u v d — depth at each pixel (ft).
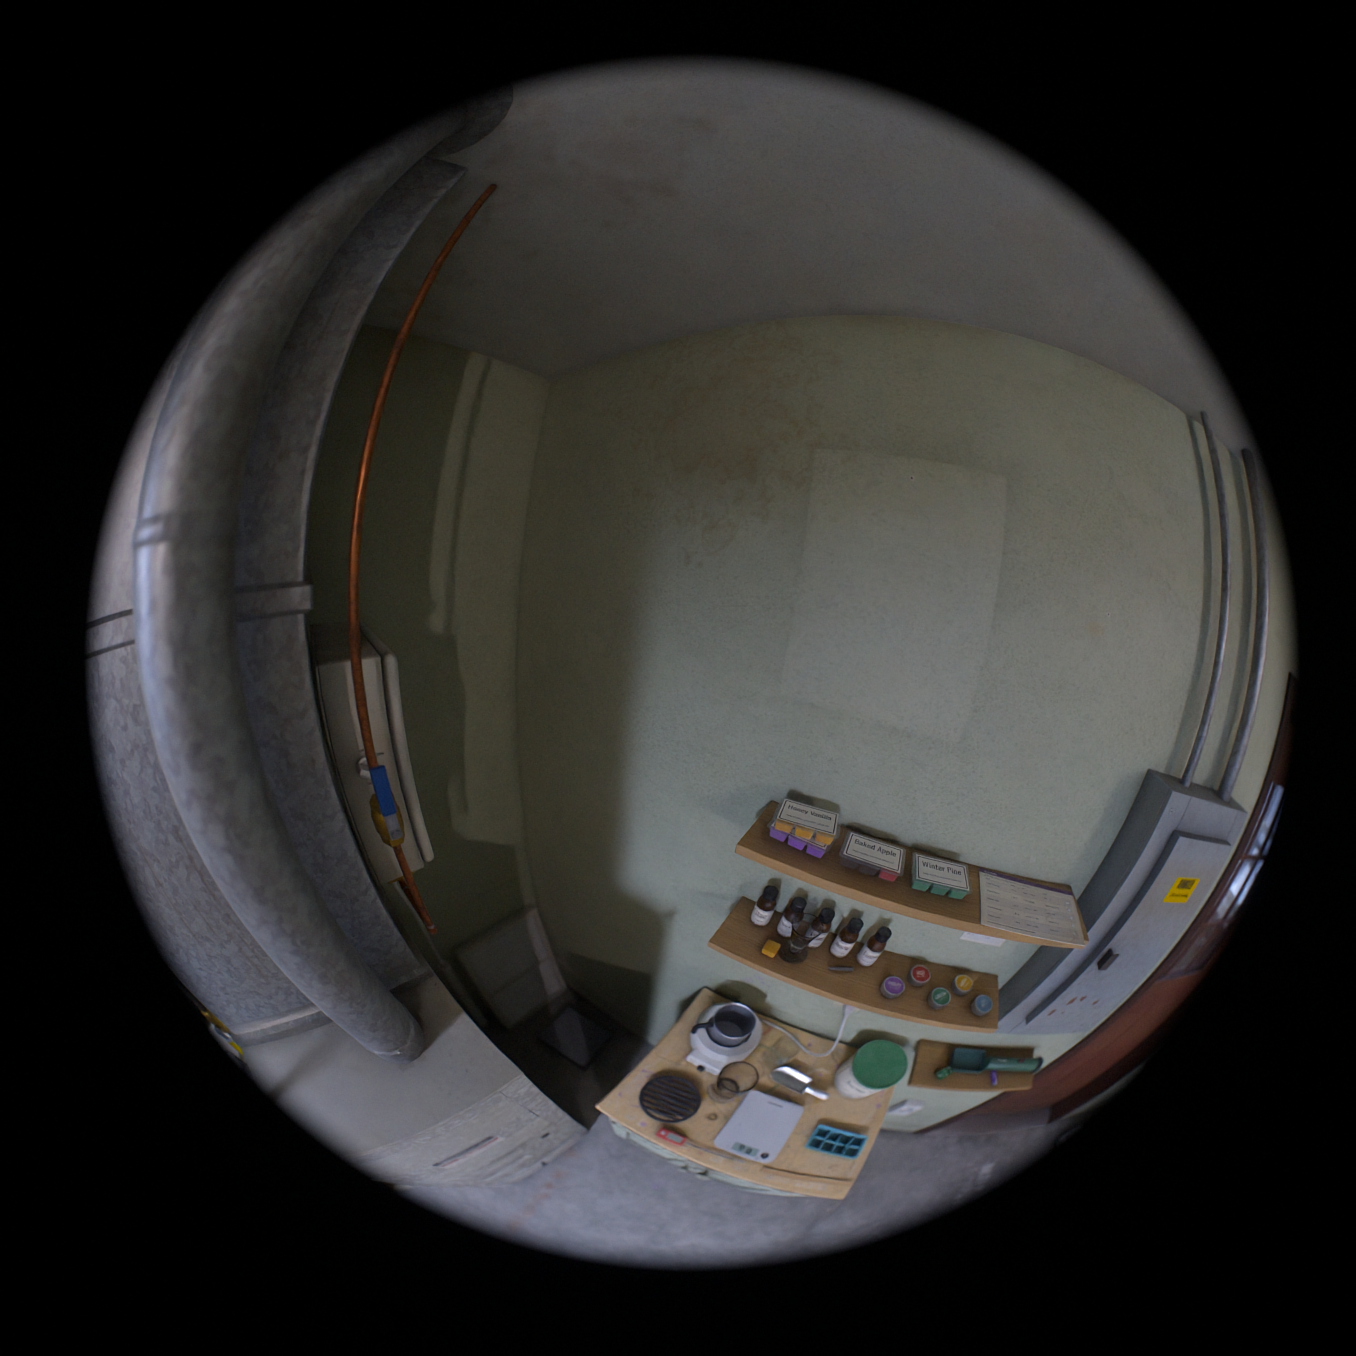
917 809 1.608
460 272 0.962
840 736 1.801
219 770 0.284
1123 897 0.658
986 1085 0.769
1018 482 1.138
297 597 0.626
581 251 1.018
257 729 0.549
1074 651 1.100
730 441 1.881
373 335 1.171
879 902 1.284
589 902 3.283
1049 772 1.202
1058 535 1.072
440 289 1.052
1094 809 1.027
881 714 1.676
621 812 2.748
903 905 1.226
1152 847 0.593
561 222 0.772
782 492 1.782
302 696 0.697
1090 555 0.983
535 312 1.543
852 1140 0.840
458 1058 0.722
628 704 2.534
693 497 2.058
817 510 1.704
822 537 1.715
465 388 2.007
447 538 2.369
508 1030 3.123
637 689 2.471
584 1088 2.507
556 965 4.076
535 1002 3.651
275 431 0.401
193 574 0.204
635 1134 1.112
